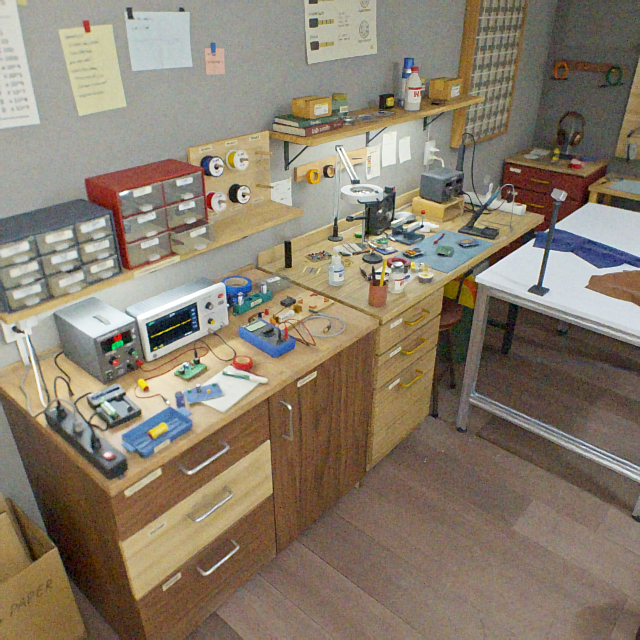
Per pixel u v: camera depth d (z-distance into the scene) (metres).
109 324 1.563
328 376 1.817
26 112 1.447
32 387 1.576
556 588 1.936
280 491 1.832
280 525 1.905
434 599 1.900
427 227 2.571
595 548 2.074
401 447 2.531
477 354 2.395
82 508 1.484
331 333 1.827
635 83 3.366
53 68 1.463
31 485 1.801
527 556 2.045
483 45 2.894
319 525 2.162
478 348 2.380
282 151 2.173
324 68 2.192
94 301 1.677
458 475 2.386
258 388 1.576
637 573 1.985
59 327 1.636
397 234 2.523
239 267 2.209
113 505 1.307
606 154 3.645
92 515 1.444
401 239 2.473
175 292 1.739
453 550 2.067
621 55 3.386
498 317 3.533
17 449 1.751
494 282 2.197
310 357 1.709
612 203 3.732
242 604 1.883
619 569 1.999
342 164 2.438
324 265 2.274
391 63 2.488
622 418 2.705
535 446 2.538
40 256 1.328
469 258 2.330
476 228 2.596
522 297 2.150
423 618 1.843
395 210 2.832
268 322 1.808
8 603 1.509
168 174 1.531
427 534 2.127
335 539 2.107
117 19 1.542
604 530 2.144
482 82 3.011
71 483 1.463
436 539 2.108
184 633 1.695
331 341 1.786
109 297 1.817
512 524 2.168
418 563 2.020
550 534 2.128
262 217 1.880
